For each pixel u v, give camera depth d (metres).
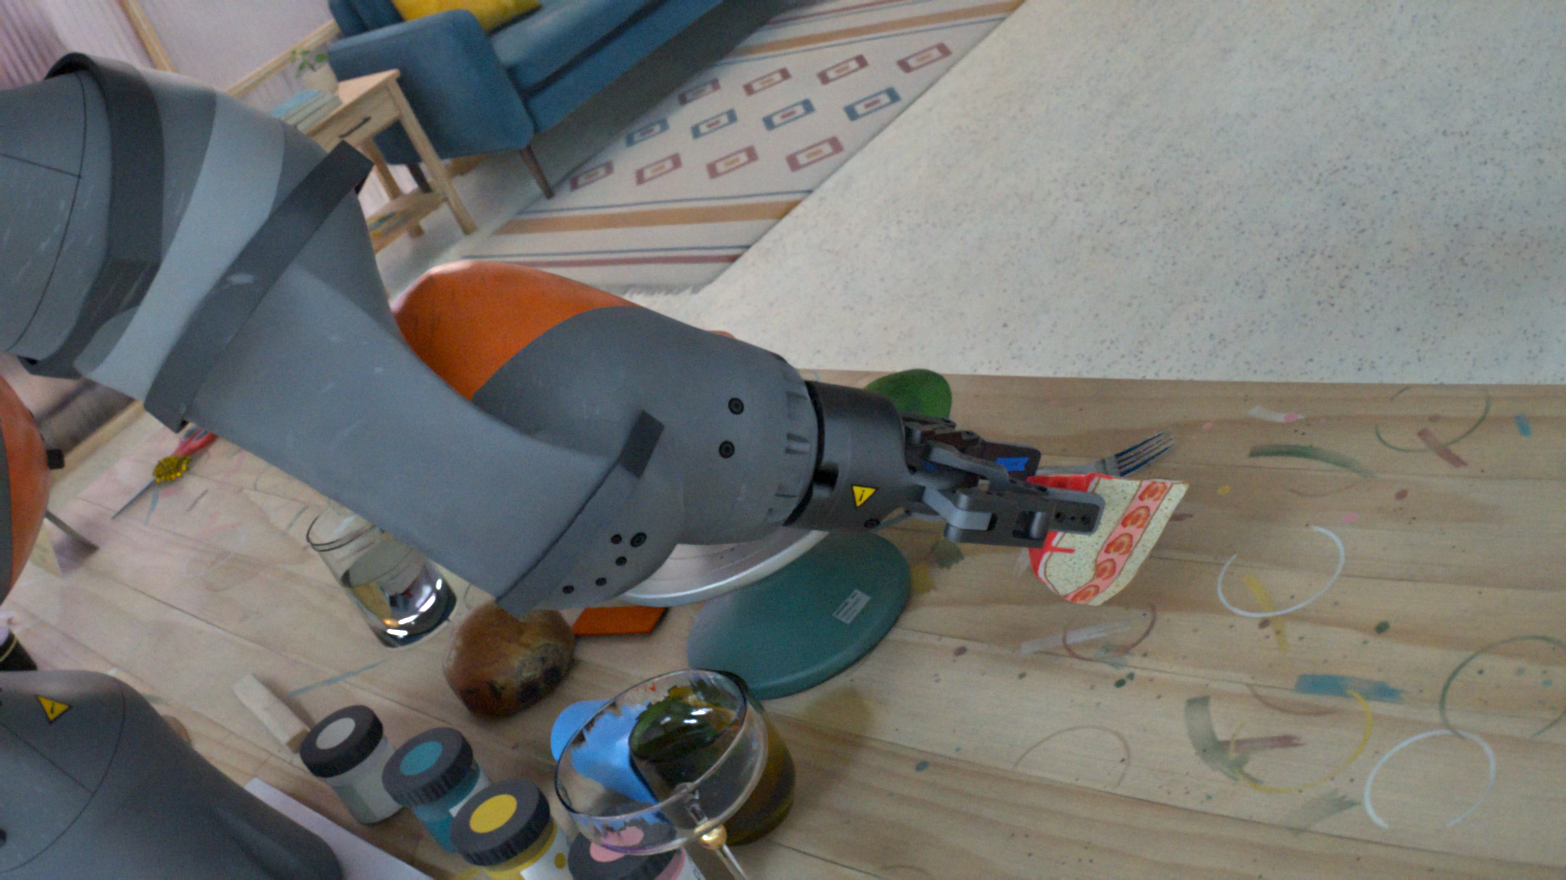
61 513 2.004
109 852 0.885
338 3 5.298
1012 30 4.503
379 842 1.071
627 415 0.722
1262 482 1.005
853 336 3.274
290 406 0.657
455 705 1.195
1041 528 0.817
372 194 6.155
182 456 1.953
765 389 0.784
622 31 5.187
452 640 1.169
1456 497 0.898
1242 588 0.924
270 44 8.104
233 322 0.630
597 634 1.197
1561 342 2.181
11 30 5.053
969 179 3.714
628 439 0.711
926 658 1.005
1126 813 0.807
